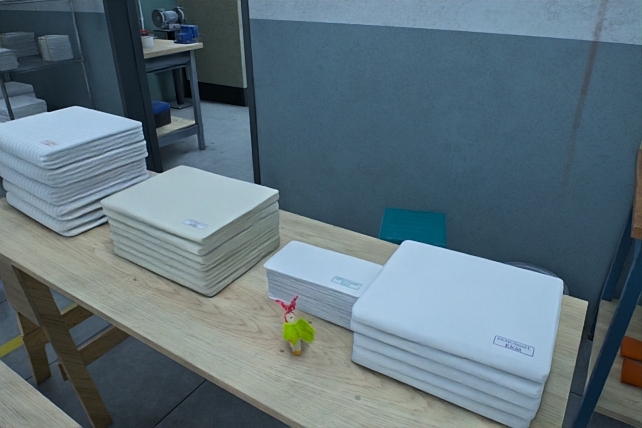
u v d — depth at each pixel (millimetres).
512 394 717
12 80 3939
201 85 5664
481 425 752
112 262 1185
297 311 1012
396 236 1905
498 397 740
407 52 1995
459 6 1808
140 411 1690
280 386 829
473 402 767
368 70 2126
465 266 922
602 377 1381
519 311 799
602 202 1808
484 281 877
